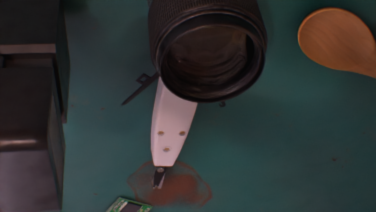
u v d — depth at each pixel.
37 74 0.282
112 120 0.458
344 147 0.519
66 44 0.360
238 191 0.555
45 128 0.258
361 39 0.409
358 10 0.399
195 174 0.526
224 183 0.542
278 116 0.476
